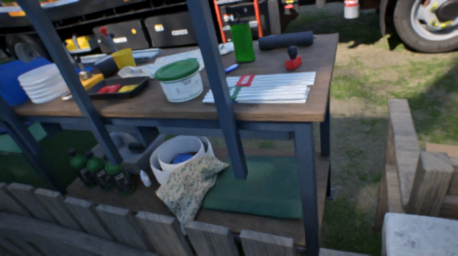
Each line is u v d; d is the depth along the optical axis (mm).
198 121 728
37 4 647
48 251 999
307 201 760
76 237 699
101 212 592
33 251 1056
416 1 2287
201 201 1118
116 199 1269
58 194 654
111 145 879
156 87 884
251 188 1154
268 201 1056
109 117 845
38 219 785
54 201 662
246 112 639
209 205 1109
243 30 854
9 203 790
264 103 656
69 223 719
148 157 1414
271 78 750
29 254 1124
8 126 1121
